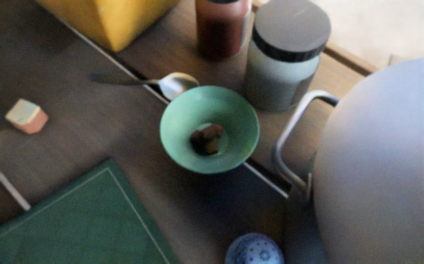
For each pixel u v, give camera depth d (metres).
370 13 0.751
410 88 0.216
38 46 0.418
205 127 0.329
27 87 0.387
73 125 0.361
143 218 0.306
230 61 0.401
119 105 0.373
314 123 0.358
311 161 0.247
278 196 0.319
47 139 0.353
